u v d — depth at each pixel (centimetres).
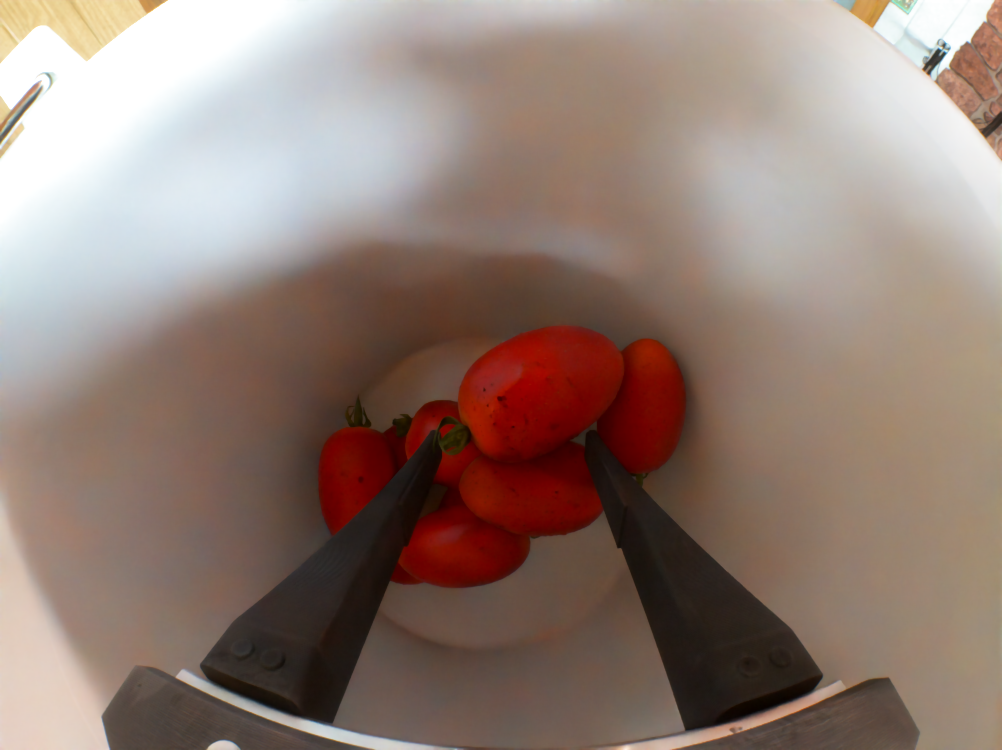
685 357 18.2
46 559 5.7
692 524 19.1
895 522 6.7
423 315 26.0
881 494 7.6
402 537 10.3
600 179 13.7
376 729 12.7
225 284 13.6
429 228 18.1
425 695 16.9
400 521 10.2
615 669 16.2
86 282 7.8
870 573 7.0
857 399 8.8
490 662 21.7
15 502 5.1
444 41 9.2
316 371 22.9
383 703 15.0
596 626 21.7
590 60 9.2
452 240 19.3
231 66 7.4
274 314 17.2
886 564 6.6
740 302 13.1
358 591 6.8
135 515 10.3
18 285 5.3
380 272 20.2
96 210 7.1
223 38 6.5
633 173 12.6
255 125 9.7
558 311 24.4
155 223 9.4
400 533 10.1
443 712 15.5
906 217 5.6
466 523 18.5
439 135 13.0
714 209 11.5
